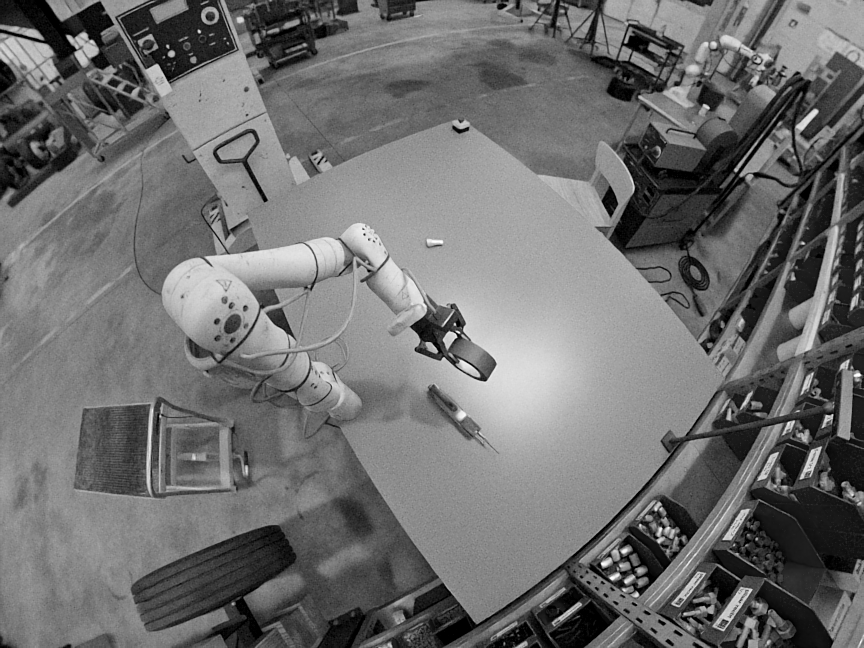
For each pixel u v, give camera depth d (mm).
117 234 2498
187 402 1734
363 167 1448
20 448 1415
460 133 1570
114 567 1160
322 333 1065
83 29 1171
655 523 764
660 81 3603
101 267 2296
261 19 3273
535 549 753
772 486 452
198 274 289
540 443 899
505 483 850
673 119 2013
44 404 1623
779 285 1185
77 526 1235
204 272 293
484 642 623
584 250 1217
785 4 2955
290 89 3626
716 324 1800
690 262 2177
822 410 353
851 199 979
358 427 928
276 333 412
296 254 435
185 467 1541
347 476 1585
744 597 276
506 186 1376
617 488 819
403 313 609
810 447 399
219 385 1797
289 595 1249
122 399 1709
